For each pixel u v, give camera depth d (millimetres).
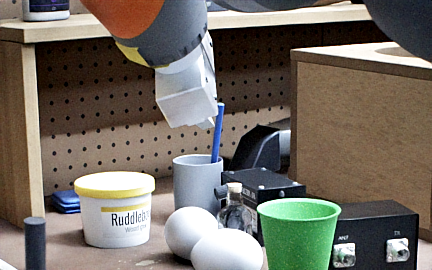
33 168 1285
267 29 1668
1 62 1293
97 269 1170
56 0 1321
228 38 1627
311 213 1051
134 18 961
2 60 1289
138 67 1544
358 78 1315
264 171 1327
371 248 1104
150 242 1274
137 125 1569
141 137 1579
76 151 1518
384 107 1285
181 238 1165
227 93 1654
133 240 1255
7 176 1346
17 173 1315
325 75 1367
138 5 945
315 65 1381
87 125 1518
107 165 1556
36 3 1307
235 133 1684
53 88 1469
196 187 1325
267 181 1271
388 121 1284
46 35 1238
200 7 1008
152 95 1571
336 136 1374
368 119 1314
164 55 1015
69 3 1345
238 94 1667
